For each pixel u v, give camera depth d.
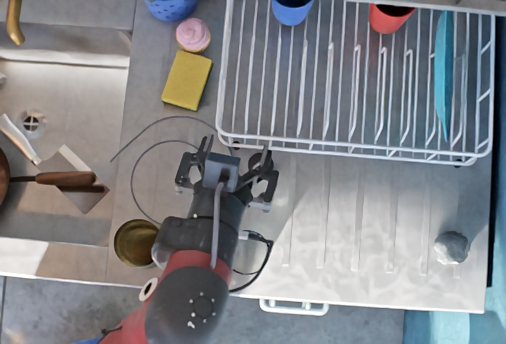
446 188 1.457
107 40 1.570
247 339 2.284
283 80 1.483
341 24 1.501
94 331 2.282
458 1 0.944
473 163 1.464
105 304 2.294
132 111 1.471
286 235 1.439
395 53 1.494
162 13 1.450
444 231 1.445
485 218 1.449
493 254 1.475
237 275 1.429
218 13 1.502
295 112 1.473
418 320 2.095
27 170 1.716
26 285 2.299
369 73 1.486
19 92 1.742
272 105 1.476
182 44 1.451
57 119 1.734
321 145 1.466
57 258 1.429
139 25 1.496
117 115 1.737
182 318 0.984
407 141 1.469
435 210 1.450
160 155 1.459
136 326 1.040
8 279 2.300
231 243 1.076
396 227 1.445
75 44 1.609
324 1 1.508
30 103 1.739
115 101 1.742
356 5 1.507
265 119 1.471
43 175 1.640
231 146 1.441
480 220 1.449
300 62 1.487
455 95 1.484
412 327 2.165
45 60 1.740
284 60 1.489
